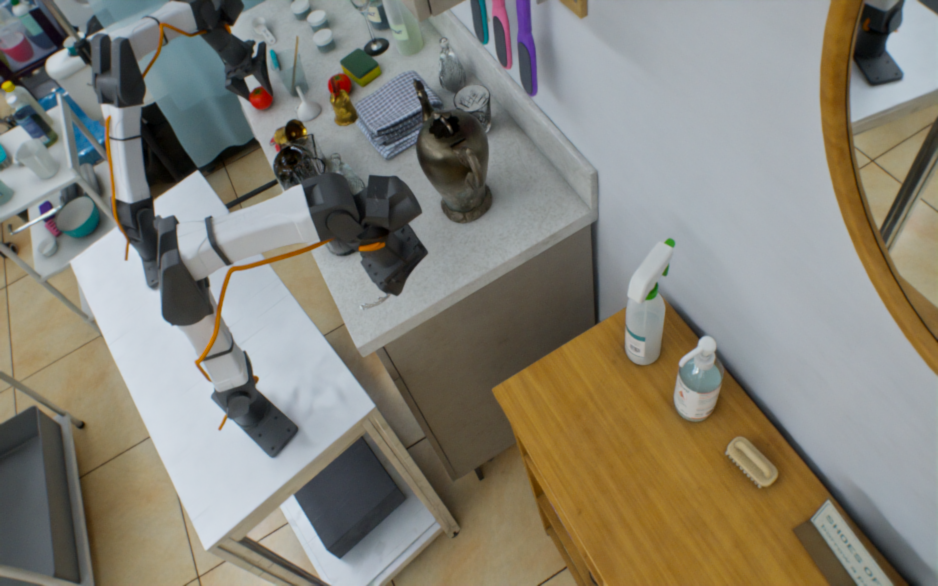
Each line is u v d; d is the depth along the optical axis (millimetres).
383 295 1282
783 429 1034
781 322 892
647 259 938
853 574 873
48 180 2073
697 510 971
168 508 2120
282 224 900
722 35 723
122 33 1308
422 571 1869
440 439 1656
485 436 1776
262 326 1362
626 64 943
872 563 812
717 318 1062
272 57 1745
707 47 757
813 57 617
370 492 1758
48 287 2275
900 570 909
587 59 1045
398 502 1810
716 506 969
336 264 1346
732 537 943
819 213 716
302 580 1432
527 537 1864
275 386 1279
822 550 910
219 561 1995
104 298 1490
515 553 1847
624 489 1007
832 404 870
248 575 1956
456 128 1191
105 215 2343
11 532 2064
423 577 1860
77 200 2312
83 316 2432
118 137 1353
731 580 913
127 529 2107
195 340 1011
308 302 2456
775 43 654
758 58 688
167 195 1634
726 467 996
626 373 1106
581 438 1062
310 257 2572
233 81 1608
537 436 1077
